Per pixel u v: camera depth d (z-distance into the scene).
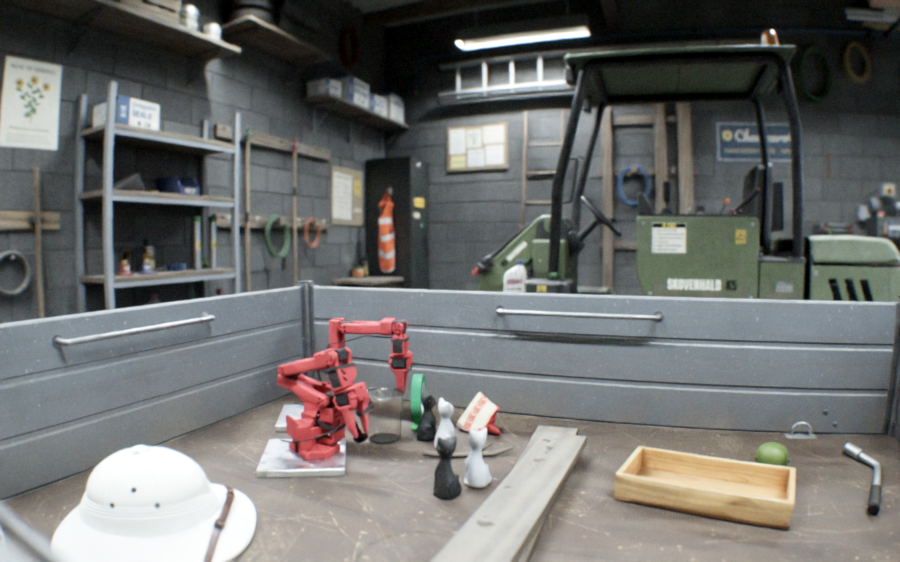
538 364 1.335
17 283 2.134
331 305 1.571
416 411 1.261
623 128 4.609
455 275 5.352
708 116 4.293
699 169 4.366
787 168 4.052
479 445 0.935
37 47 2.104
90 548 0.600
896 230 3.166
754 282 2.340
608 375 1.266
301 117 4.240
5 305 2.071
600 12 4.585
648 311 1.219
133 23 2.440
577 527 0.777
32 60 2.091
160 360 1.097
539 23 4.328
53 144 2.275
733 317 1.140
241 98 3.577
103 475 0.662
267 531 0.759
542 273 2.995
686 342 1.190
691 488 0.779
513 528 0.708
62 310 2.380
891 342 0.986
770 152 4.097
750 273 2.346
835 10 3.707
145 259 2.619
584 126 4.743
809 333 1.069
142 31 2.566
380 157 5.491
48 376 0.839
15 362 0.772
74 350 0.893
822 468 0.883
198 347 1.205
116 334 0.948
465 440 1.181
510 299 1.353
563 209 4.881
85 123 2.412
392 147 5.542
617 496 0.858
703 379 1.175
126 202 2.748
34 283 2.225
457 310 1.412
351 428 1.004
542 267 2.989
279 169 4.030
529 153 4.969
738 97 3.006
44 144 2.226
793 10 3.872
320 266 4.588
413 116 5.417
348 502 0.873
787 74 2.225
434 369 1.454
